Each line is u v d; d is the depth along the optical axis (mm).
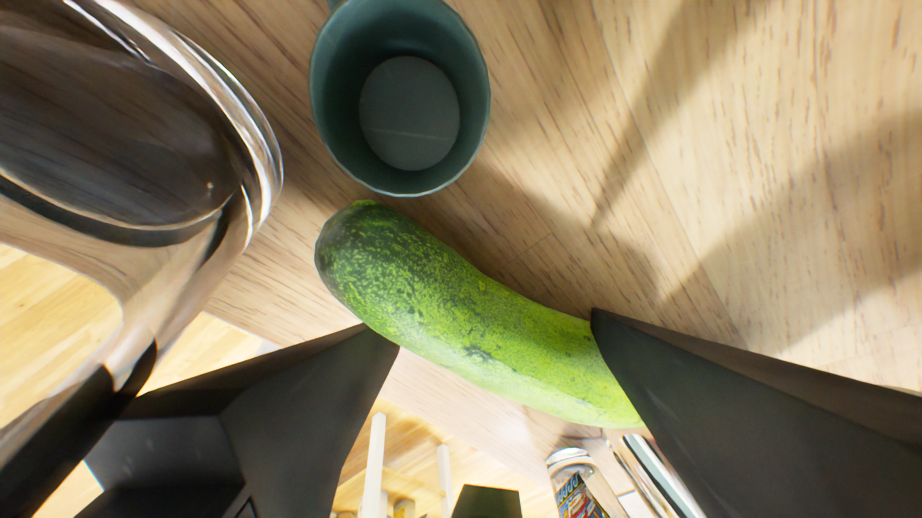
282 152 97
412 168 95
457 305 94
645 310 156
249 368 72
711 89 102
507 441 215
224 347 1321
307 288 126
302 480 77
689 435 74
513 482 2372
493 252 127
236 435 60
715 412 66
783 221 134
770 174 122
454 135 92
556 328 112
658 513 149
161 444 61
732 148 114
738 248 140
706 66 99
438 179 78
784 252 143
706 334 171
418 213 113
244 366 74
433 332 94
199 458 61
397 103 90
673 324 164
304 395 76
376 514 1376
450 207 114
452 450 2033
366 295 85
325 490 85
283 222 110
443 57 79
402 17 69
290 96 89
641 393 89
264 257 116
